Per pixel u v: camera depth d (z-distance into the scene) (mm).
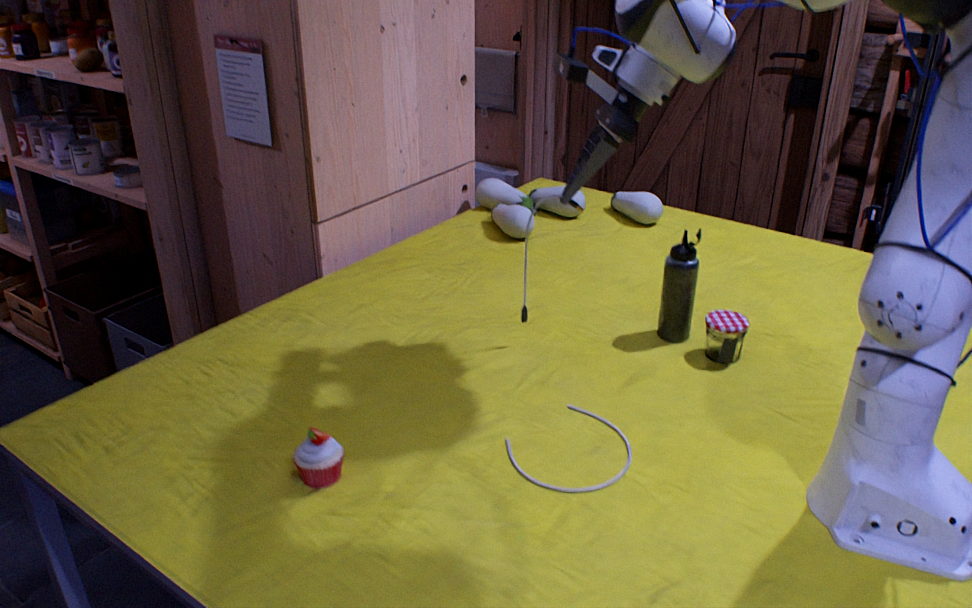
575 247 1814
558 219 1970
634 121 1218
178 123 1794
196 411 1232
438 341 1430
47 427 1190
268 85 1587
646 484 1084
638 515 1029
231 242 1868
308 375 1327
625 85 1210
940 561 939
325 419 1216
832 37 2448
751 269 1712
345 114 1638
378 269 1704
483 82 3298
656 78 1183
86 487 1069
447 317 1511
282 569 942
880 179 2594
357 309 1539
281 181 1676
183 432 1183
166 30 1704
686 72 1117
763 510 1037
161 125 1760
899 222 826
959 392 1285
